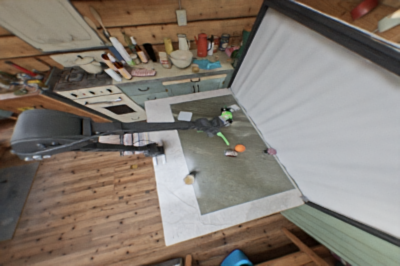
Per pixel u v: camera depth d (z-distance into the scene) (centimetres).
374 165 31.2
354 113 31.3
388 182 29.8
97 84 79.0
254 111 75.1
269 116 64.3
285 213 97.9
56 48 77.4
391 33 48.9
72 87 77.4
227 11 76.7
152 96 101.6
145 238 100.3
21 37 68.3
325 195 47.8
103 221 106.0
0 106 86.4
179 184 61.0
